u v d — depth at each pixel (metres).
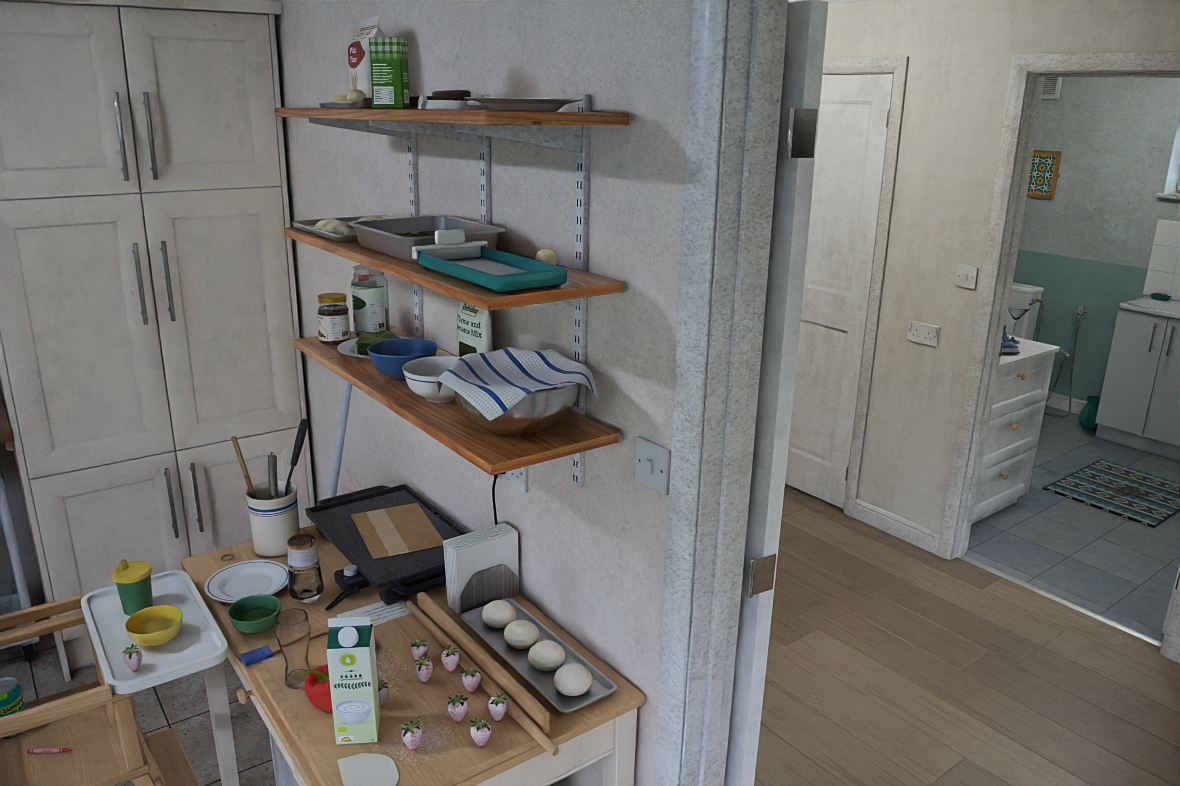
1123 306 4.897
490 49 1.751
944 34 3.343
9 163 2.363
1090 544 3.878
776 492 1.581
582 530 1.786
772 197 1.381
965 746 2.613
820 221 3.994
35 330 2.511
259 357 2.938
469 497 2.184
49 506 2.651
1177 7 2.689
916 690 2.873
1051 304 5.641
